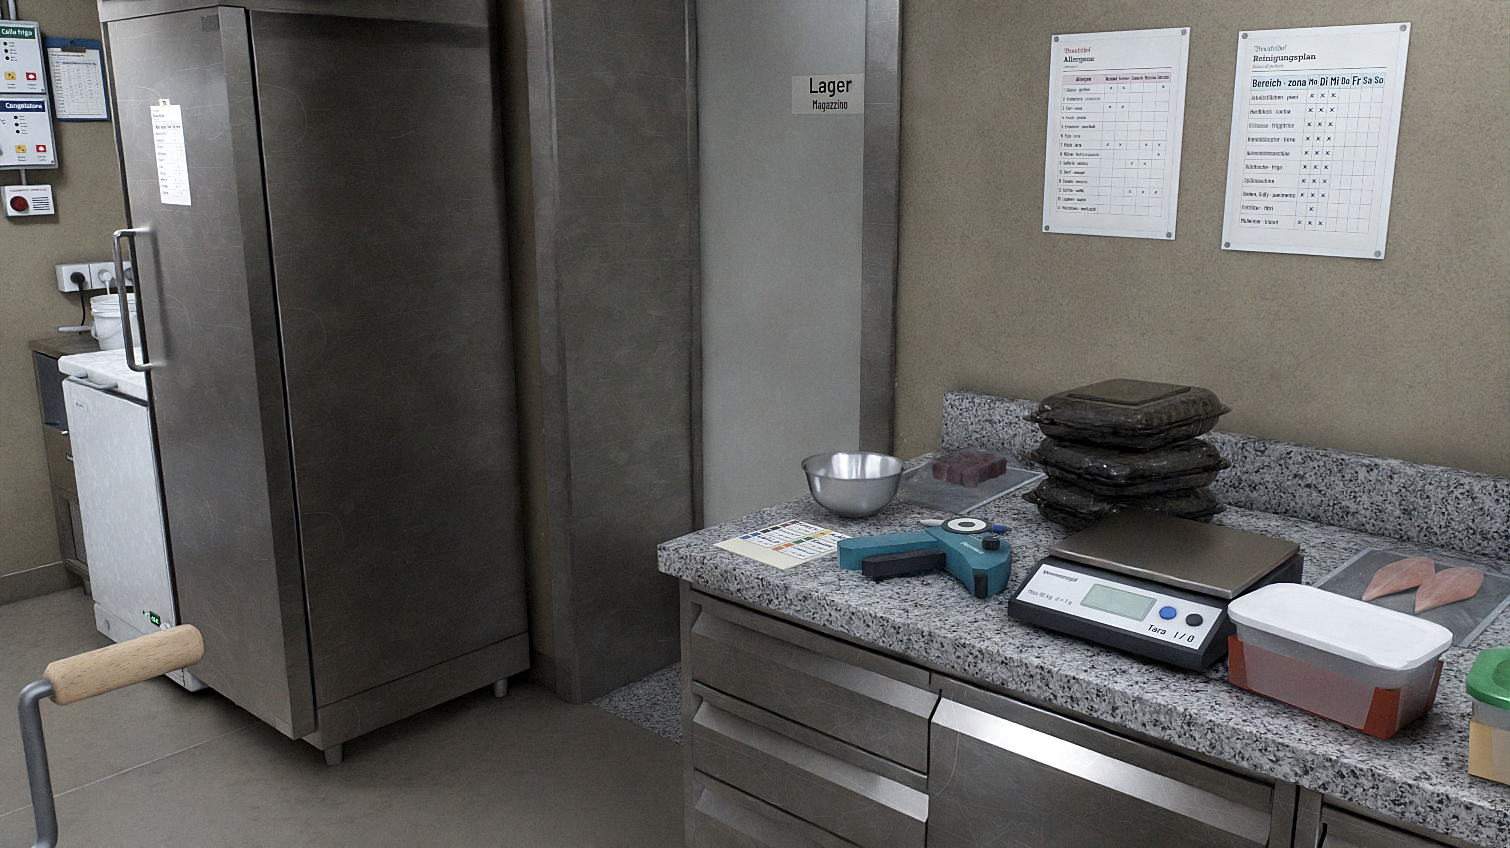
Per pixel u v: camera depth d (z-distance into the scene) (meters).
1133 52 1.936
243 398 2.666
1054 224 2.080
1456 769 1.132
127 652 0.728
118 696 3.301
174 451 2.965
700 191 3.257
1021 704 1.429
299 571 2.760
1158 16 1.904
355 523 2.835
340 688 2.873
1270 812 1.272
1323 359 1.830
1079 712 1.383
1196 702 1.265
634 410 3.224
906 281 2.308
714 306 3.298
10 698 3.291
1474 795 1.088
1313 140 1.782
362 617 2.888
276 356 2.633
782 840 1.760
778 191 3.077
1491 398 1.691
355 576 2.857
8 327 3.823
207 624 3.018
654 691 3.317
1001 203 2.145
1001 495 1.977
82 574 3.887
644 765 2.934
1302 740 1.186
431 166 2.839
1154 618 1.368
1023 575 1.625
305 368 2.685
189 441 2.896
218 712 3.208
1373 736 1.193
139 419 3.132
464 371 2.994
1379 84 1.711
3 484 3.881
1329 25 1.744
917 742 1.545
